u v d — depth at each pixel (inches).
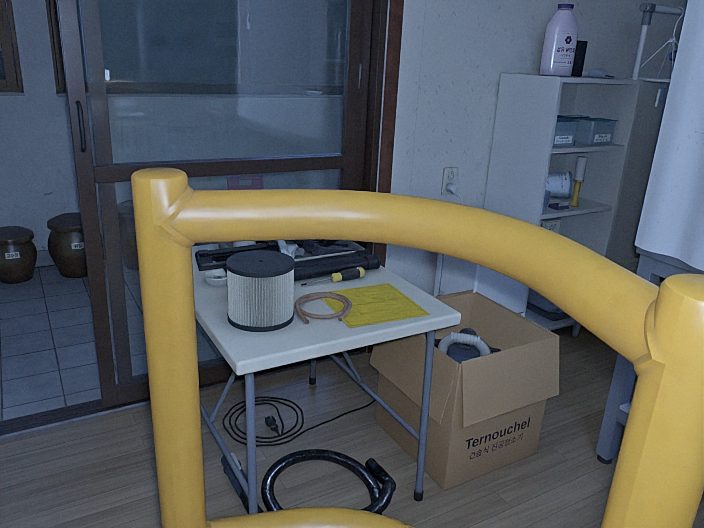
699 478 21.65
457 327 85.70
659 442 21.49
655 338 21.16
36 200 128.06
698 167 60.63
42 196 128.40
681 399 20.63
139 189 32.72
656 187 64.39
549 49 91.94
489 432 71.78
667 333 20.59
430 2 86.66
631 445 22.62
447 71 92.07
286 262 55.58
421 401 69.66
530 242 29.67
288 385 91.32
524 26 96.88
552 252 28.19
